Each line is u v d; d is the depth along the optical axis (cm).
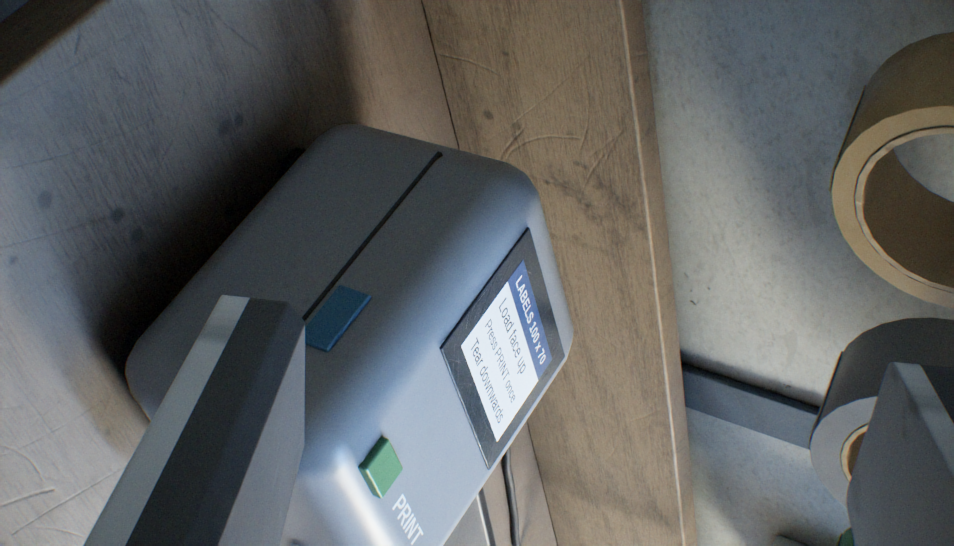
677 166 65.2
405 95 63.9
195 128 51.7
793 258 64.9
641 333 71.7
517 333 52.8
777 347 70.7
